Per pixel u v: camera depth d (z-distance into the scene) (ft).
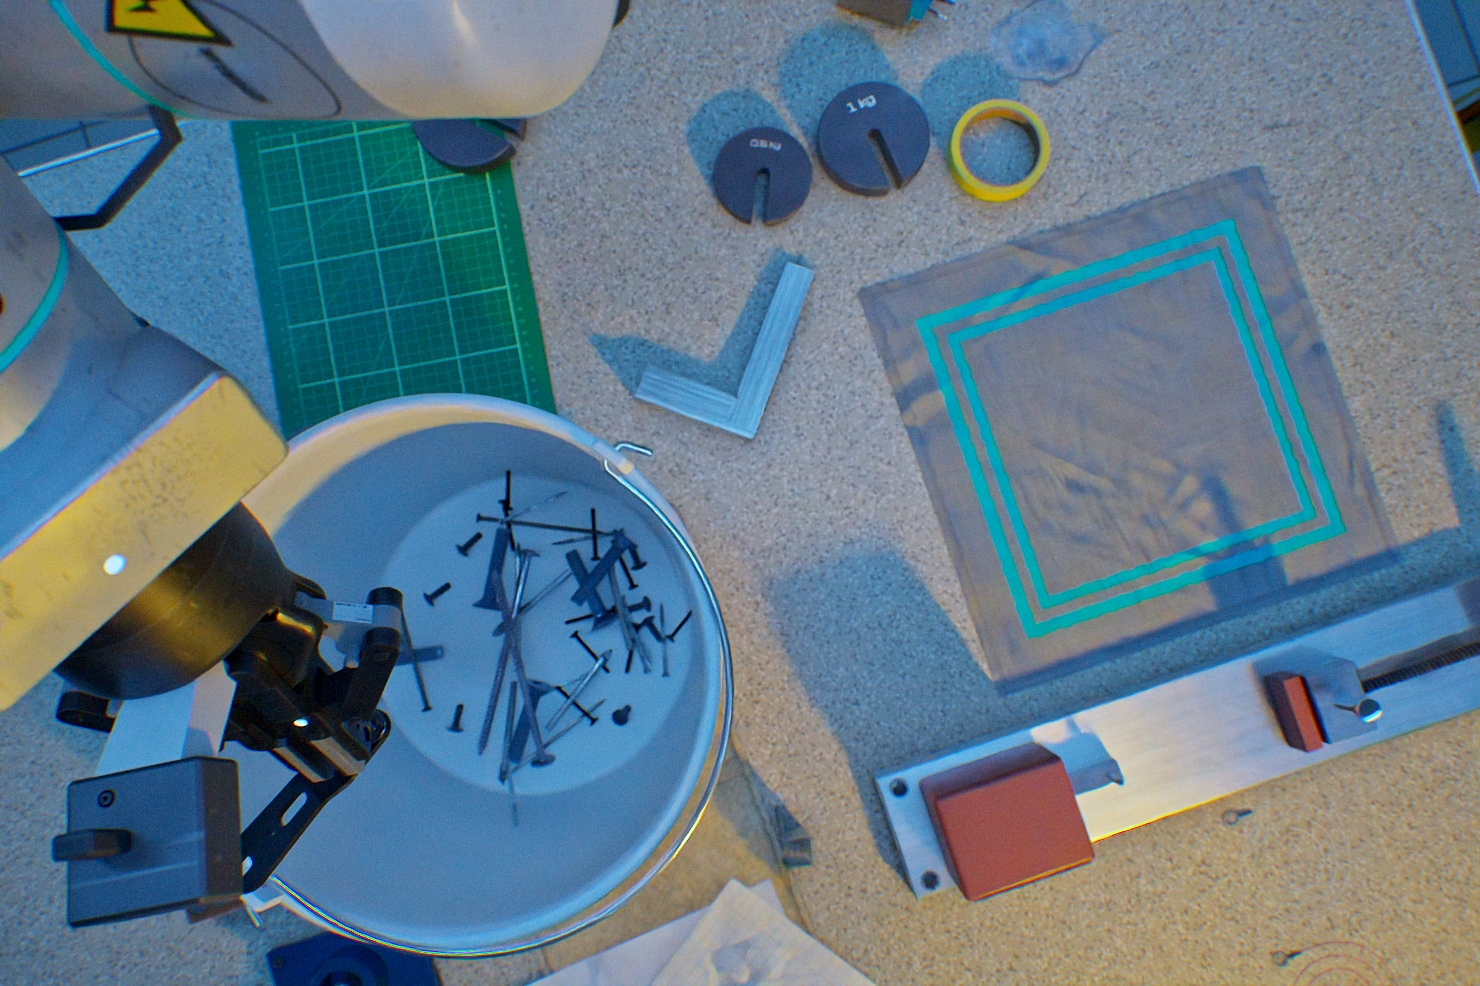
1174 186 3.045
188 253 3.024
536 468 2.858
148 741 1.121
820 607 2.972
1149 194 3.043
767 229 3.034
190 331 3.011
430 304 3.011
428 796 2.703
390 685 2.933
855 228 3.035
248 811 2.112
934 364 3.009
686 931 2.910
